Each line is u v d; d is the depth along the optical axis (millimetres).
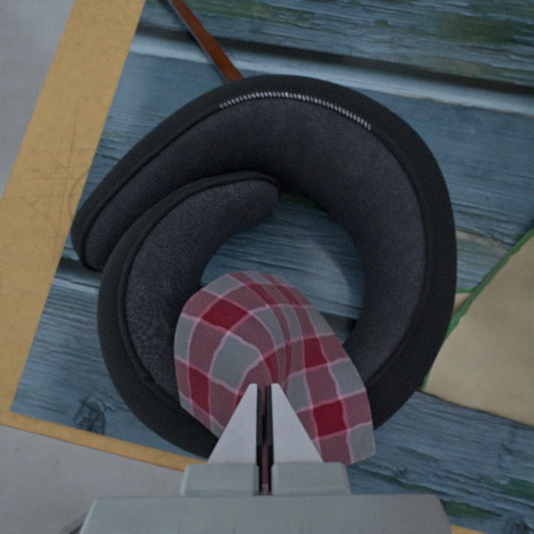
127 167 311
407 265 273
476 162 374
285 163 316
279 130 294
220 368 192
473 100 388
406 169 267
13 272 378
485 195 367
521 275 348
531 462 320
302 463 130
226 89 299
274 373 194
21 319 368
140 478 1048
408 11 412
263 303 234
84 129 405
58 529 1032
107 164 393
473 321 334
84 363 354
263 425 165
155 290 266
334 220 370
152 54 416
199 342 206
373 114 279
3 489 1059
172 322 268
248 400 164
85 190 388
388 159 271
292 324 258
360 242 312
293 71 404
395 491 321
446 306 275
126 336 250
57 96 415
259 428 152
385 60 401
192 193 286
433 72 396
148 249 268
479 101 387
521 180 369
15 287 374
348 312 352
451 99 389
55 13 1367
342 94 285
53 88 417
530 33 399
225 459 136
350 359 283
